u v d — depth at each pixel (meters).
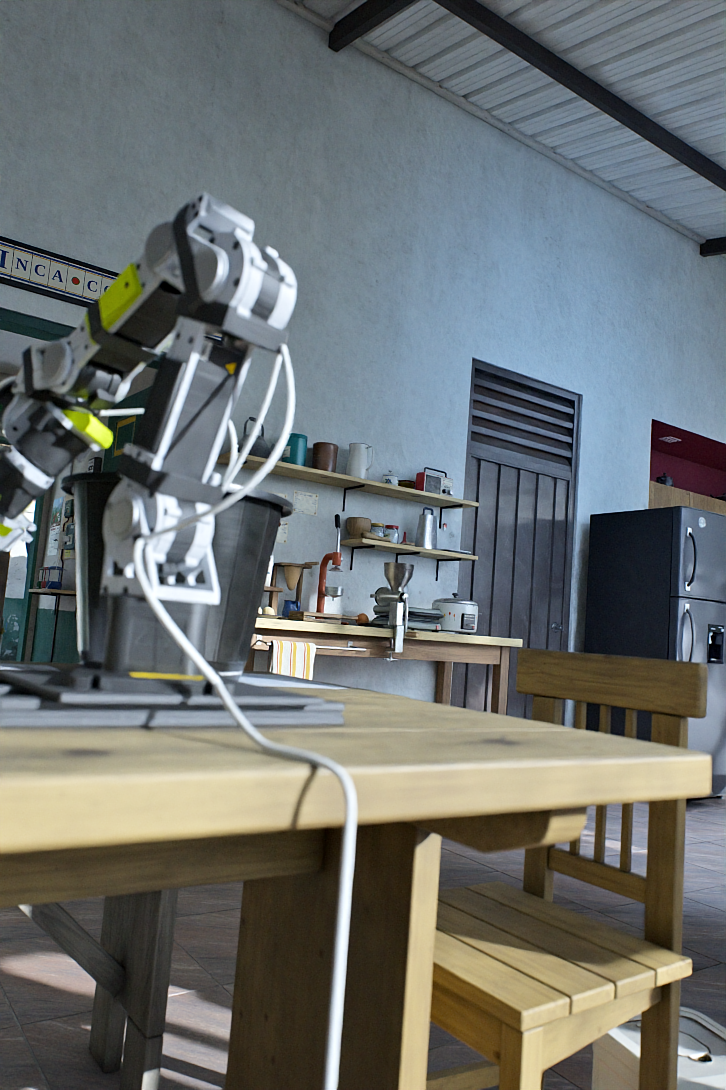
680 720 1.165
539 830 0.709
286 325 4.168
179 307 0.725
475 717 0.911
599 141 5.087
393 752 0.593
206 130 3.962
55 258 3.500
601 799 0.656
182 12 3.919
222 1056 1.586
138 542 0.676
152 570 0.691
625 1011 1.059
